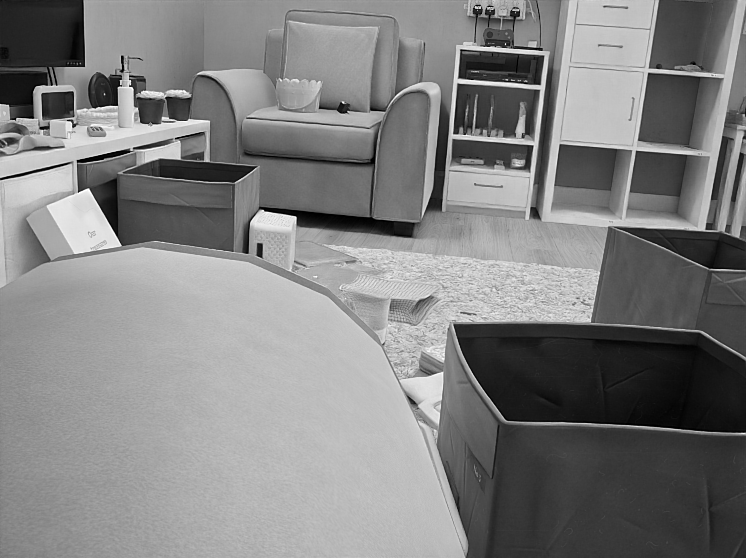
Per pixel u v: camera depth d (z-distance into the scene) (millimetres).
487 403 829
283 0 3965
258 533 124
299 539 127
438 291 2367
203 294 217
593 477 809
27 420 136
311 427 166
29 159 1827
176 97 2950
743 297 1536
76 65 2656
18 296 212
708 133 3586
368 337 264
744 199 3462
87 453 129
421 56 3654
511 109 3947
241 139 3149
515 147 3995
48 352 164
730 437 806
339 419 181
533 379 1124
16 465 122
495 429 796
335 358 213
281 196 3154
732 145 3655
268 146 3081
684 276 1579
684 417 1150
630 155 3594
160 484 125
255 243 2299
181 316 197
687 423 1141
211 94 3063
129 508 117
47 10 2443
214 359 177
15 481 118
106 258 247
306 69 3401
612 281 1829
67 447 130
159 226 2142
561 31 3638
